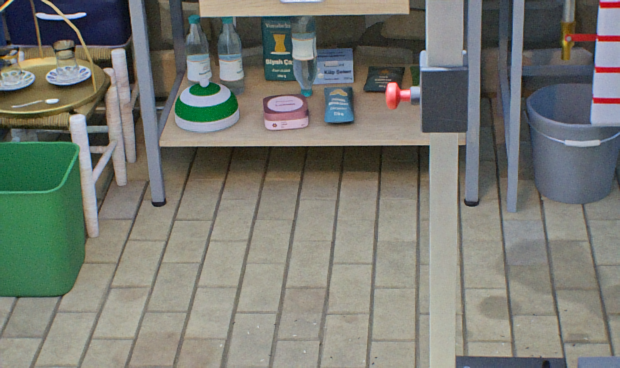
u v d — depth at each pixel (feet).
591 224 10.458
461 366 8.768
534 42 12.215
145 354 9.235
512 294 9.665
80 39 10.185
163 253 10.412
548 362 8.514
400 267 10.047
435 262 5.308
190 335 9.407
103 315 9.676
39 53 11.276
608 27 9.659
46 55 11.267
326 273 10.022
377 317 9.490
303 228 10.615
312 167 11.489
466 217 10.638
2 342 9.439
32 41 11.351
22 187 10.255
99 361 9.192
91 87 10.581
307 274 10.022
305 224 10.667
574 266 9.946
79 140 10.193
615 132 10.459
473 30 10.049
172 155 11.810
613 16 9.615
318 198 11.028
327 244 10.381
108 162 11.779
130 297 9.864
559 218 10.564
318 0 9.907
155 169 10.851
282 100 10.981
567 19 10.093
